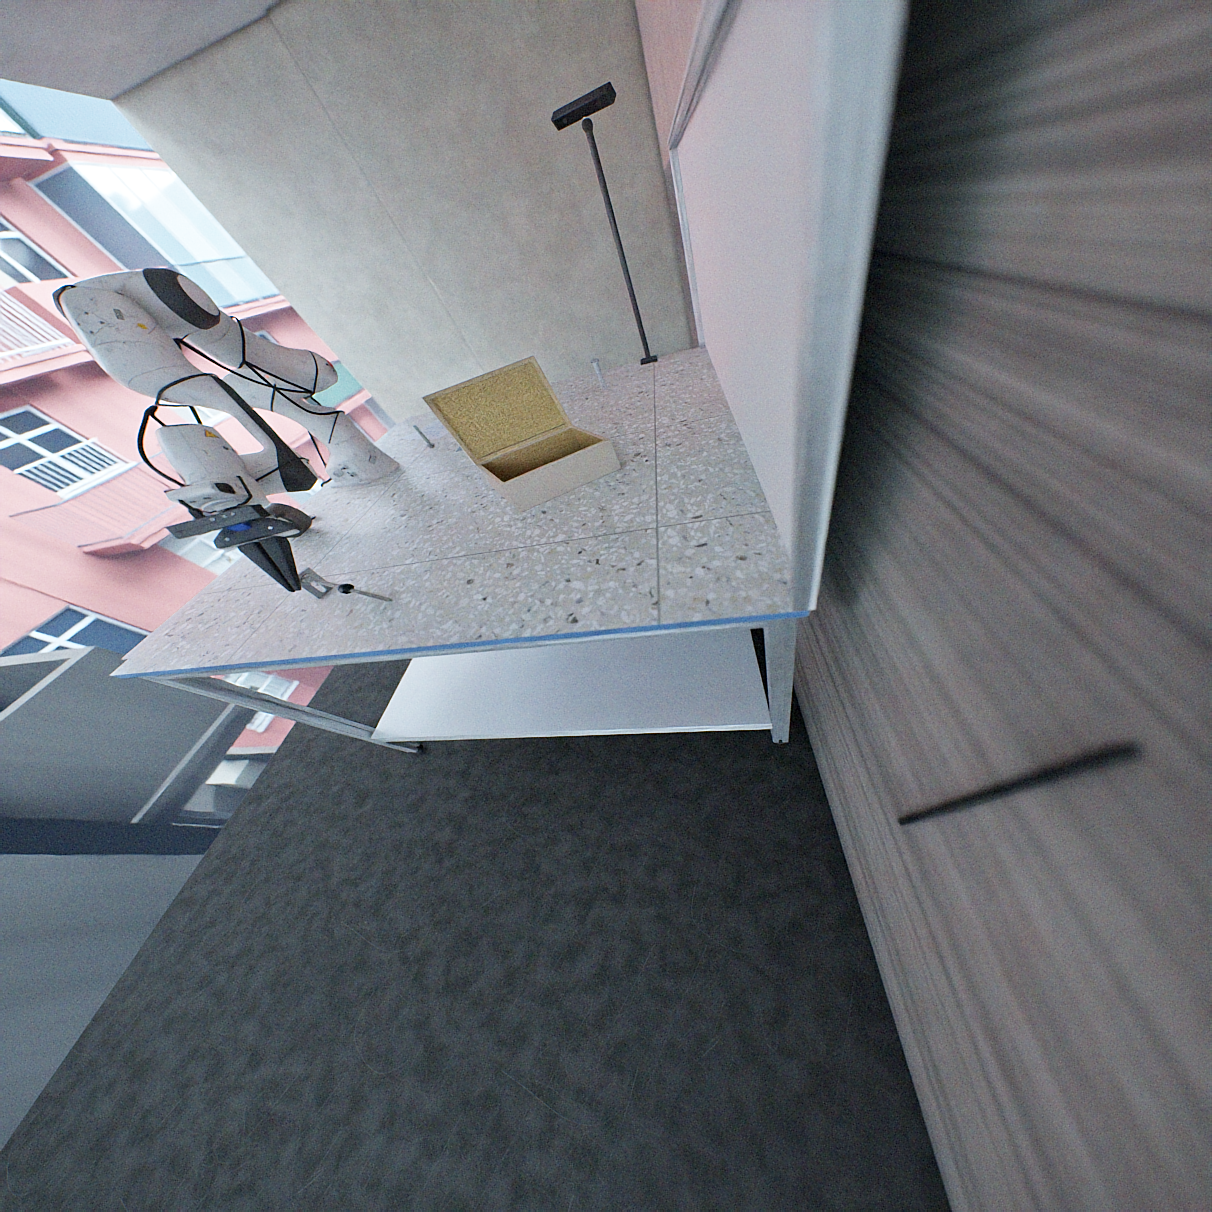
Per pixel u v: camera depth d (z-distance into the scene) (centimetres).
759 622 55.0
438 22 225.3
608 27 225.3
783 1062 73.0
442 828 118.5
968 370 20.9
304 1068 87.6
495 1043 83.5
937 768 34.1
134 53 224.2
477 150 266.3
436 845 115.4
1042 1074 27.3
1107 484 14.9
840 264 20.7
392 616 69.5
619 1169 68.9
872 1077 69.6
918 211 22.3
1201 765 13.6
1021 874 25.1
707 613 53.2
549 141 262.1
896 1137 64.9
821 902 87.4
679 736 121.8
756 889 91.5
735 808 104.3
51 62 212.3
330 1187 74.9
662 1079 74.9
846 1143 65.6
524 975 90.2
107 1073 95.1
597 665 121.6
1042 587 18.9
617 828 107.5
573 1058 79.4
